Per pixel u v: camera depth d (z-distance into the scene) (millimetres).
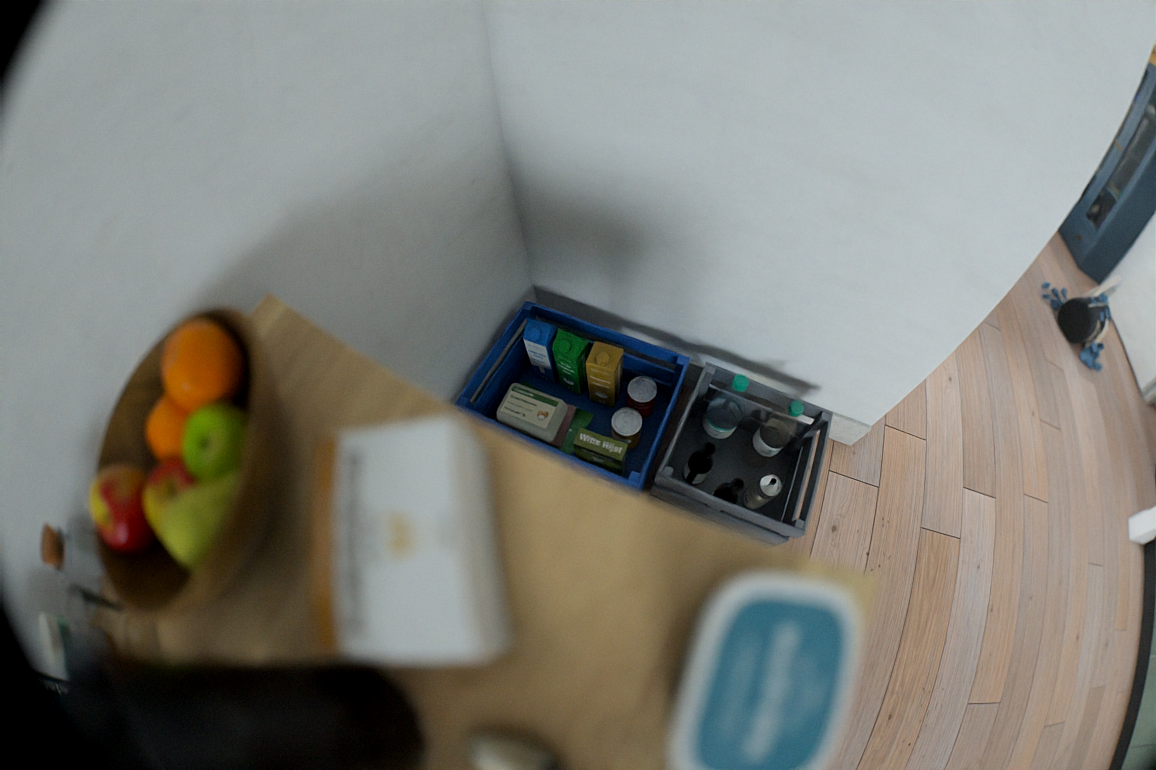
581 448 857
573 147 703
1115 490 818
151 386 197
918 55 340
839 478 994
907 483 973
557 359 1015
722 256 767
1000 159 370
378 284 581
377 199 514
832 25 369
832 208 583
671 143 621
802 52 418
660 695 180
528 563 228
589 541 238
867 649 709
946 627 703
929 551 845
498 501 251
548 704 174
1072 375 1200
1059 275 1680
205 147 230
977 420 1086
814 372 905
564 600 215
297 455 254
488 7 511
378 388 296
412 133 522
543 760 148
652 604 215
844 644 148
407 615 152
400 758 114
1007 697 503
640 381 1037
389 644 141
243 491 150
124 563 103
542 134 703
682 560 232
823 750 114
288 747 59
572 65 566
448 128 589
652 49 500
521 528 241
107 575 77
